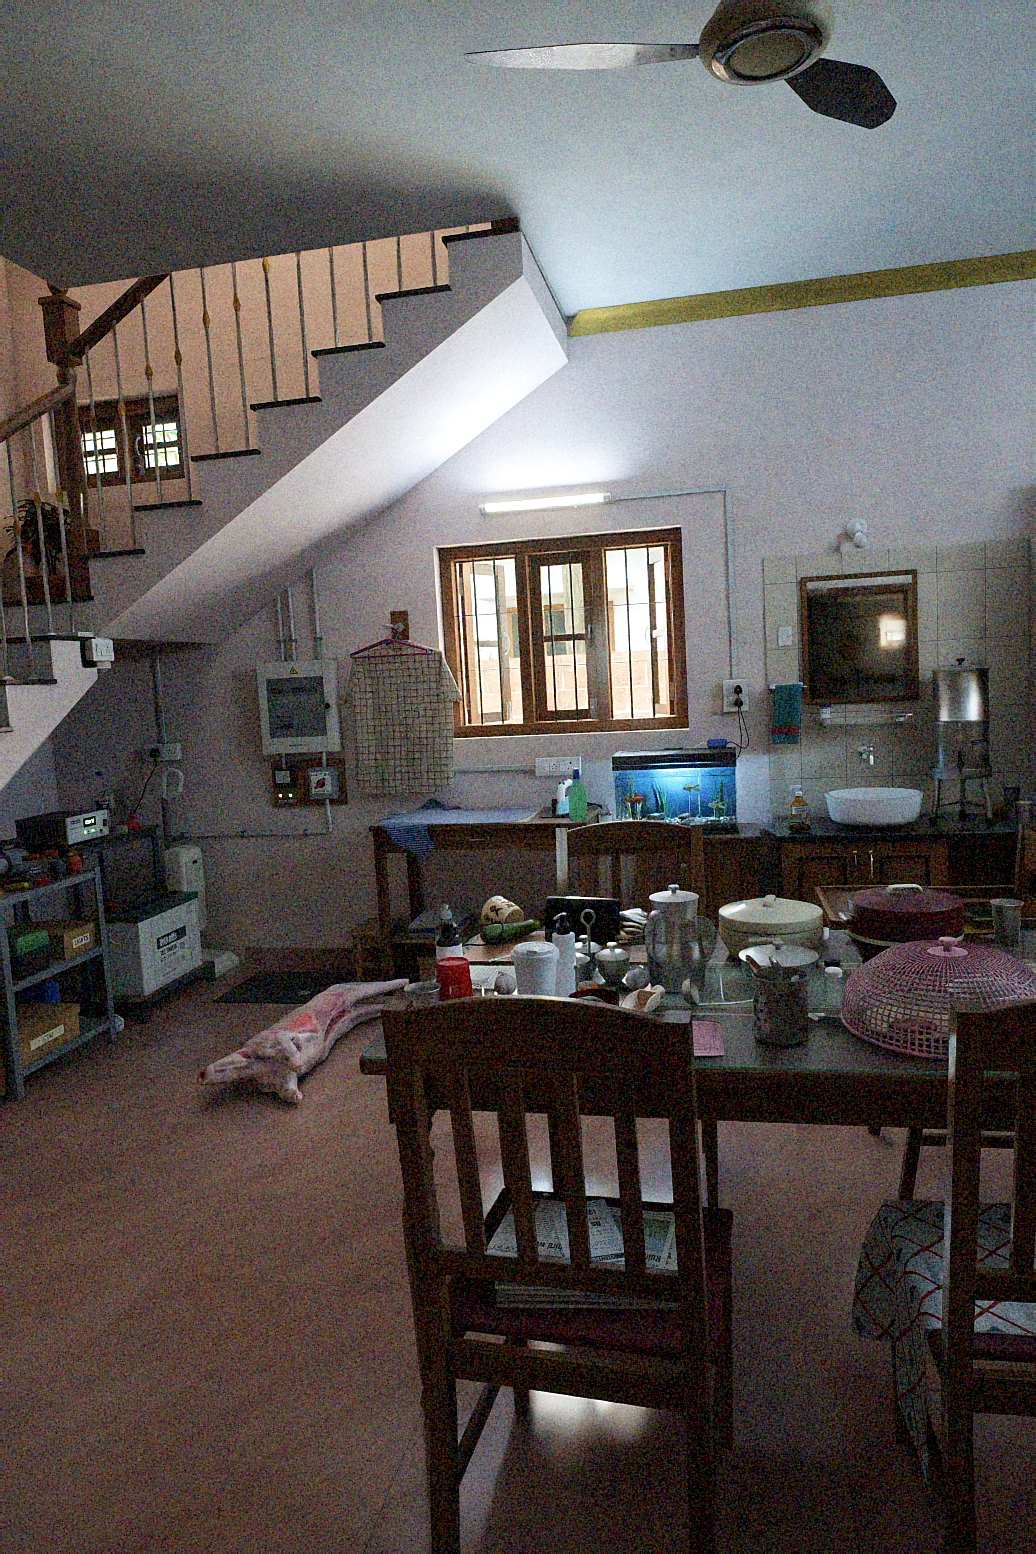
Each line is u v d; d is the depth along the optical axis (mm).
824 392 4386
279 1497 1753
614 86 2797
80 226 3445
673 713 4865
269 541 4331
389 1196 2777
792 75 1970
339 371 3761
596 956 2146
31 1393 2053
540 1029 1329
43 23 2405
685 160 3226
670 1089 1289
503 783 4885
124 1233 2656
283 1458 1843
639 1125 3130
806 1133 3014
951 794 4451
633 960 2294
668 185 3387
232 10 2398
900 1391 1603
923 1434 1472
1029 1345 1392
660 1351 1435
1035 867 2640
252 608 4951
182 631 4647
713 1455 1422
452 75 2706
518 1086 1362
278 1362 2110
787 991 1727
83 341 3981
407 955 5077
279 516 4160
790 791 4596
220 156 3048
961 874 4468
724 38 1840
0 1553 1665
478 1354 1483
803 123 3041
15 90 2661
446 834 4446
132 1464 1847
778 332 4398
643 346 4524
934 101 2957
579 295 4325
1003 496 4282
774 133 3090
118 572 4043
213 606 4607
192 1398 2014
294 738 4985
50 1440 1918
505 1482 1760
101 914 4101
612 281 4190
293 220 3490
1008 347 4214
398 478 4599
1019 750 4372
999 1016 1248
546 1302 1541
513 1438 1862
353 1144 3107
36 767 5257
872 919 2098
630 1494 1719
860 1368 1996
